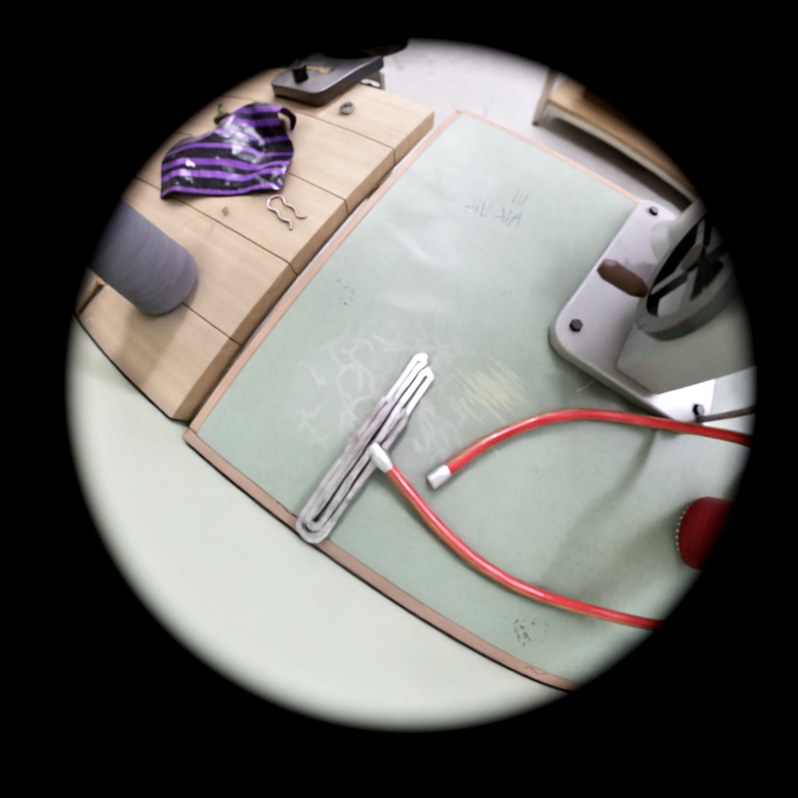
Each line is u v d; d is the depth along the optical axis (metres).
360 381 0.322
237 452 0.305
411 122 0.431
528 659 0.262
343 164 0.411
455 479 0.301
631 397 0.306
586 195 0.378
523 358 0.328
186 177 0.380
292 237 0.383
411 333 0.333
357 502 0.296
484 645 0.267
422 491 0.298
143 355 0.349
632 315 0.316
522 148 0.395
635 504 0.294
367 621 0.228
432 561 0.284
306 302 0.341
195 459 0.299
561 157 0.393
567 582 0.279
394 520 0.292
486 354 0.329
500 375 0.324
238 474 0.301
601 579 0.279
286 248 0.380
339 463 0.292
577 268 0.352
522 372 0.324
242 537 0.231
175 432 0.323
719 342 0.188
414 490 0.285
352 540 0.288
